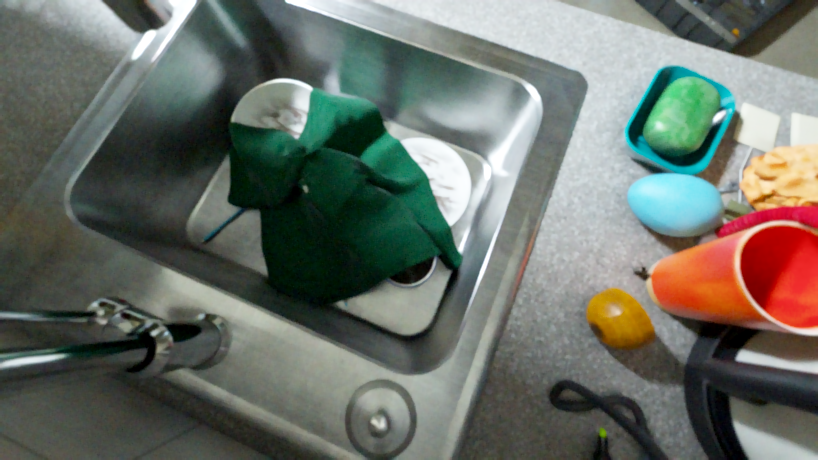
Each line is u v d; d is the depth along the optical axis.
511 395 0.308
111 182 0.404
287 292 0.467
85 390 0.282
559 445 0.298
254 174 0.481
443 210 0.521
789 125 0.369
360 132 0.528
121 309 0.272
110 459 0.224
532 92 0.384
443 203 0.525
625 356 0.315
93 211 0.385
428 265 0.502
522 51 0.394
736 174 0.356
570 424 0.302
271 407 0.307
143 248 0.369
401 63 0.439
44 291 0.336
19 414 0.229
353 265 0.437
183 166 0.488
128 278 0.338
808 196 0.305
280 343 0.320
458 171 0.530
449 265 0.485
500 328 0.319
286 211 0.531
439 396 0.307
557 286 0.331
